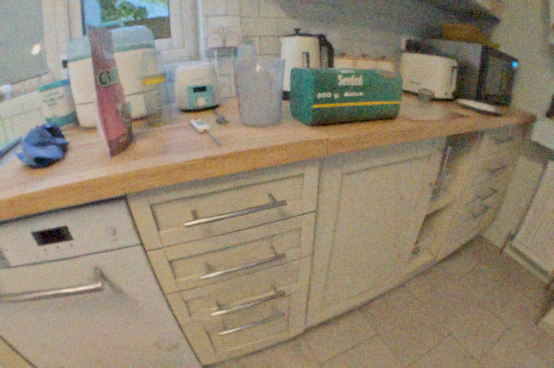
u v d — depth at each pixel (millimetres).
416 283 1199
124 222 433
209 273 511
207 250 529
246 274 608
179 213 475
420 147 682
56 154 418
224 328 634
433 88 941
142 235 455
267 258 552
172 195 446
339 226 696
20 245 356
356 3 985
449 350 830
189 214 484
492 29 1093
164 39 932
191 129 562
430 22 1171
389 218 781
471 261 1278
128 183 384
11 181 350
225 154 430
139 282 507
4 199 296
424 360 817
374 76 547
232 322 676
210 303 618
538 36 830
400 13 1082
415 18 1126
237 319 678
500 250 1315
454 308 1019
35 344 458
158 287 533
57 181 347
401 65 1065
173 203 461
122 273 481
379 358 864
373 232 778
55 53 752
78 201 359
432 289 1148
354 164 606
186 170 416
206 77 700
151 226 455
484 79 909
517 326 822
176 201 462
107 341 549
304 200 569
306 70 517
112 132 423
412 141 656
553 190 896
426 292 1137
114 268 468
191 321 613
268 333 790
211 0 794
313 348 937
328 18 977
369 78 542
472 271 1209
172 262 518
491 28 1097
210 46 816
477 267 1228
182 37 957
